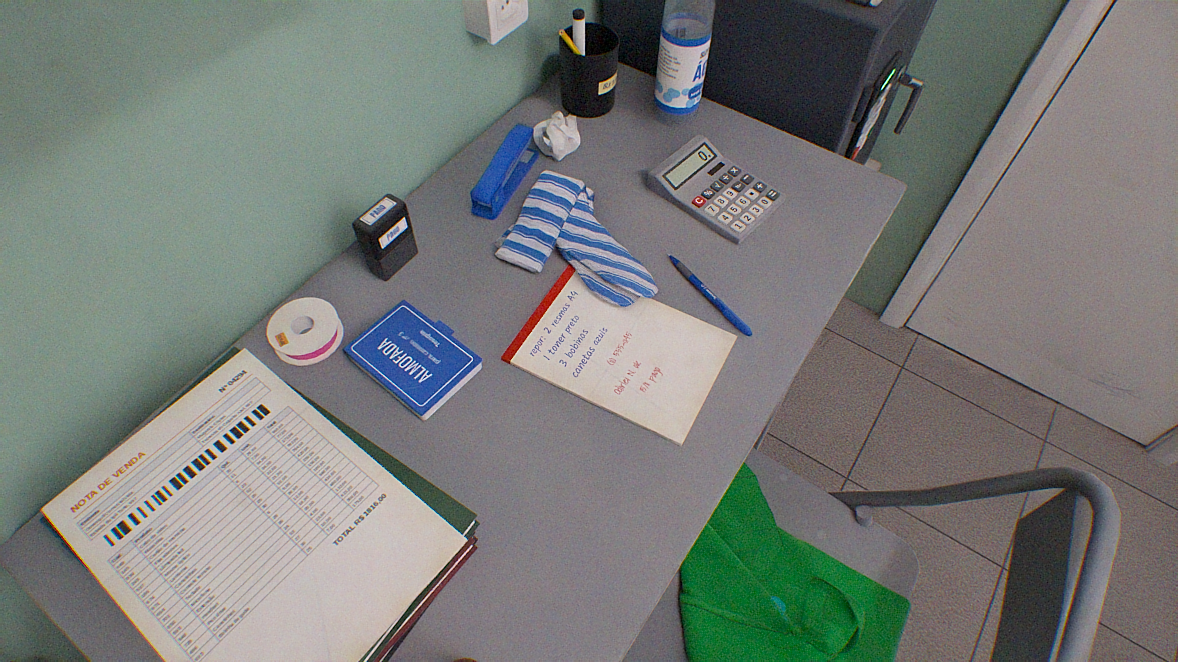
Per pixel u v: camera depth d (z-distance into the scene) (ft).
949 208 4.566
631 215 2.847
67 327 1.926
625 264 2.624
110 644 1.877
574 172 2.986
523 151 2.916
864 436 5.029
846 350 5.456
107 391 2.140
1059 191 4.110
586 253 2.644
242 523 1.855
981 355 5.322
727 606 2.868
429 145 2.904
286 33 2.071
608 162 3.027
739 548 3.008
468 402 2.338
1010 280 4.725
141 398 2.266
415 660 1.877
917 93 3.842
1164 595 4.396
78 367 2.015
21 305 1.785
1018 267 4.621
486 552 2.051
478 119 3.104
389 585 1.772
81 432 2.128
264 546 1.821
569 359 2.418
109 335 2.053
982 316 5.067
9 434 1.924
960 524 4.660
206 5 1.822
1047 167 4.056
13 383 1.865
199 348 2.378
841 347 5.472
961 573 4.470
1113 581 4.447
